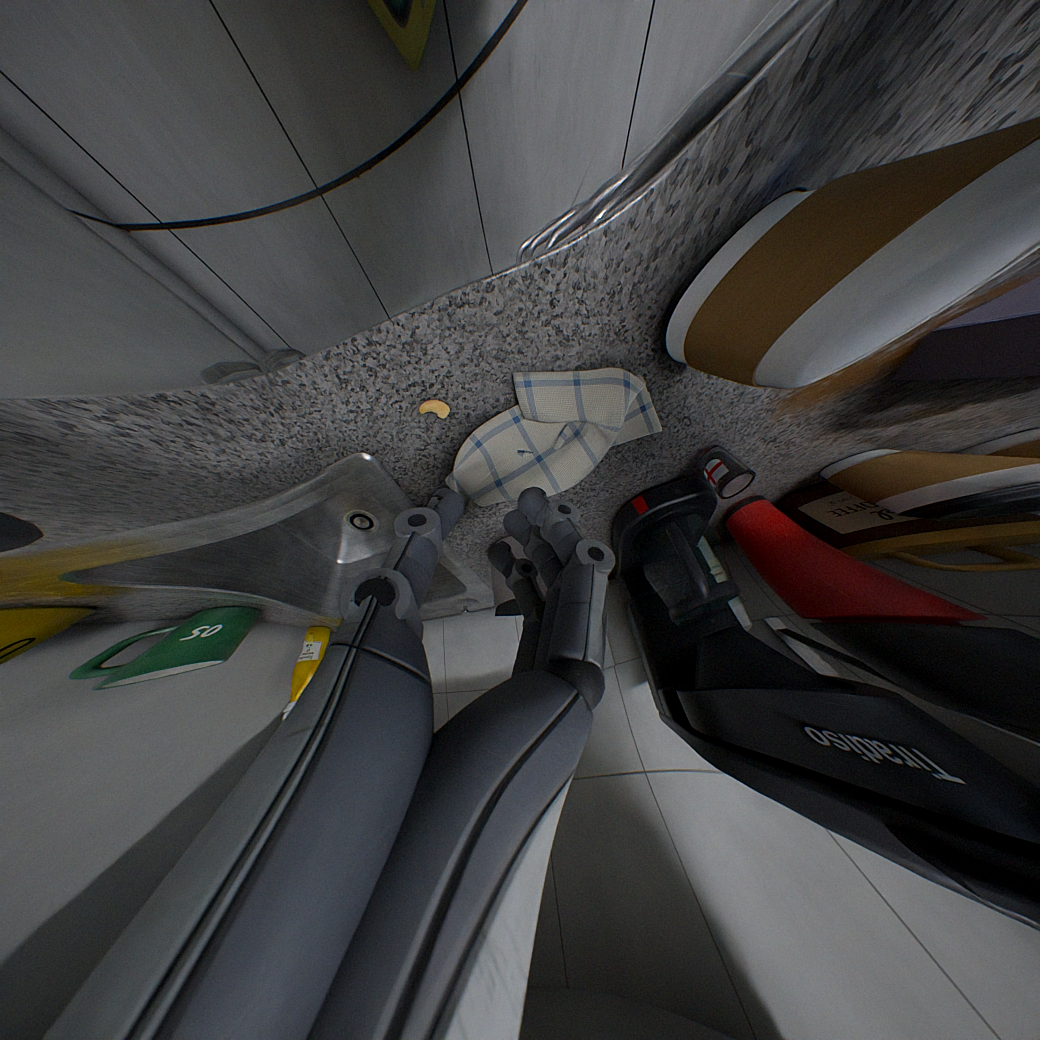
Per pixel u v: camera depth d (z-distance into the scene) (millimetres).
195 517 263
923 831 160
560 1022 314
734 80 175
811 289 109
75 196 625
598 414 201
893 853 160
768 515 375
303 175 583
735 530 418
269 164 580
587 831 358
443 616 651
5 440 199
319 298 692
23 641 361
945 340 228
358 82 538
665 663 358
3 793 405
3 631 354
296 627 647
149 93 564
